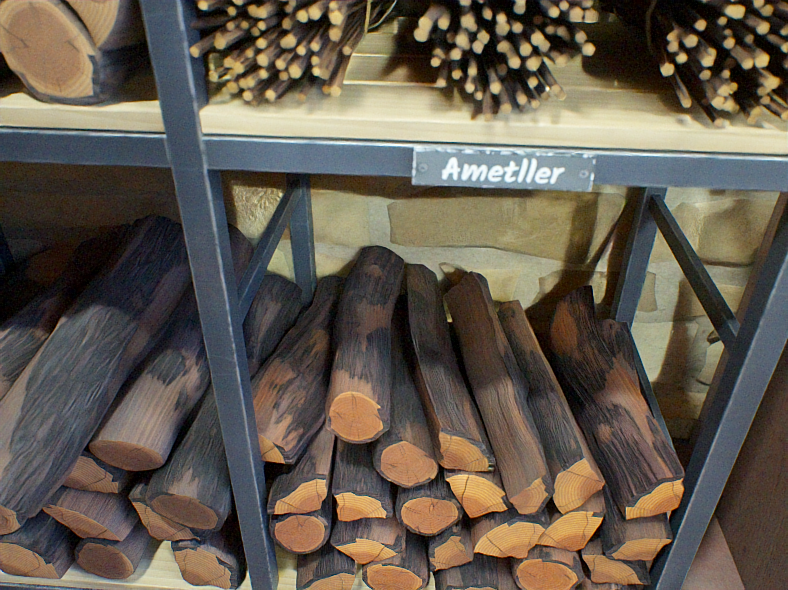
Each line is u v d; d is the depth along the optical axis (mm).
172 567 901
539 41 461
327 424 726
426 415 782
